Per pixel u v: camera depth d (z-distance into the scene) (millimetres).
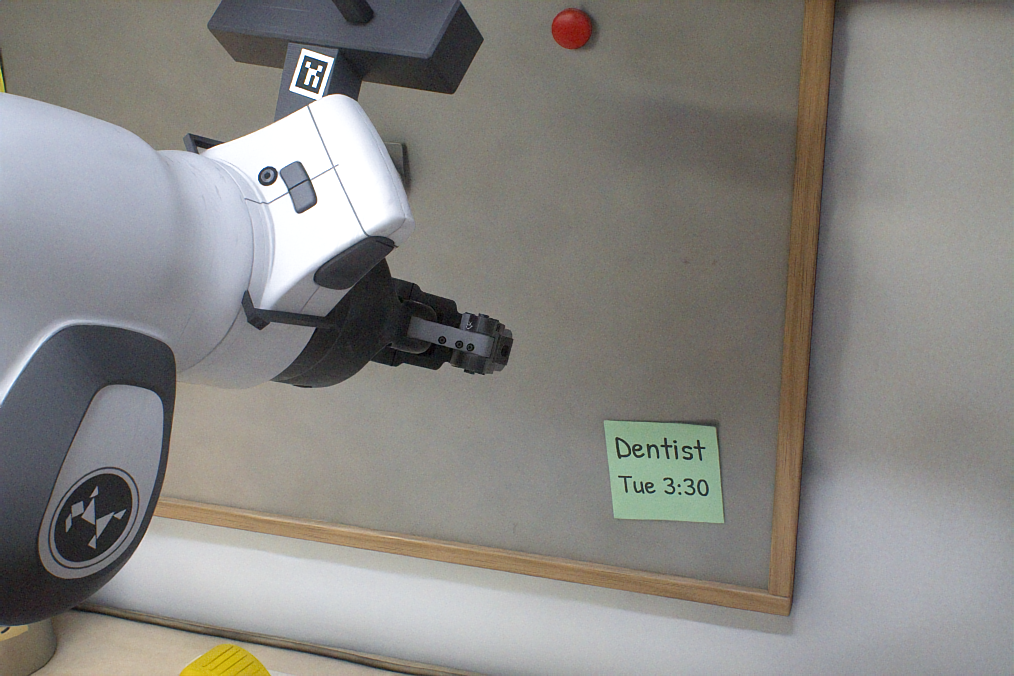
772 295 918
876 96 856
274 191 570
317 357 615
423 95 928
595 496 1024
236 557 1164
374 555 1122
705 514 1002
